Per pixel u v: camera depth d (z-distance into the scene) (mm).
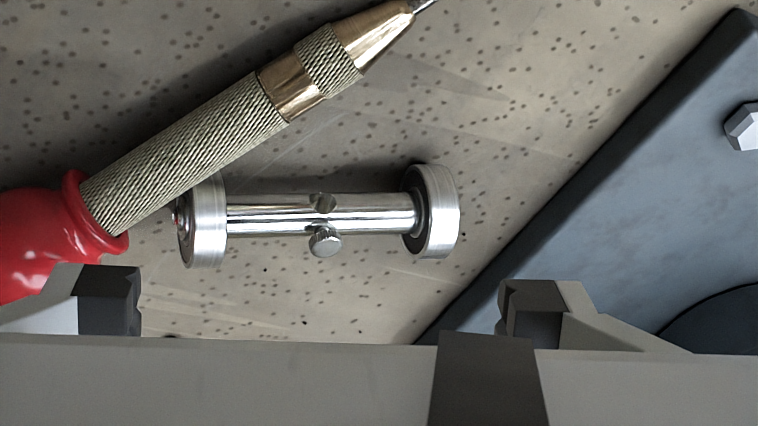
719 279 329
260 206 255
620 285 319
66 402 144
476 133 274
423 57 252
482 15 247
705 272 325
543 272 305
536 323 202
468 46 253
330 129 261
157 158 235
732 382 160
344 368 157
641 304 329
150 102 242
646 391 156
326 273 299
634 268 315
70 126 241
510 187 292
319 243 256
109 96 238
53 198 239
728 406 154
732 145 279
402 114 263
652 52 269
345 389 152
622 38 263
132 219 240
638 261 313
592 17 256
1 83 229
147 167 235
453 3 243
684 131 277
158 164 235
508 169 287
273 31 236
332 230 257
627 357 166
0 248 232
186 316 298
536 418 130
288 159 265
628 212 295
